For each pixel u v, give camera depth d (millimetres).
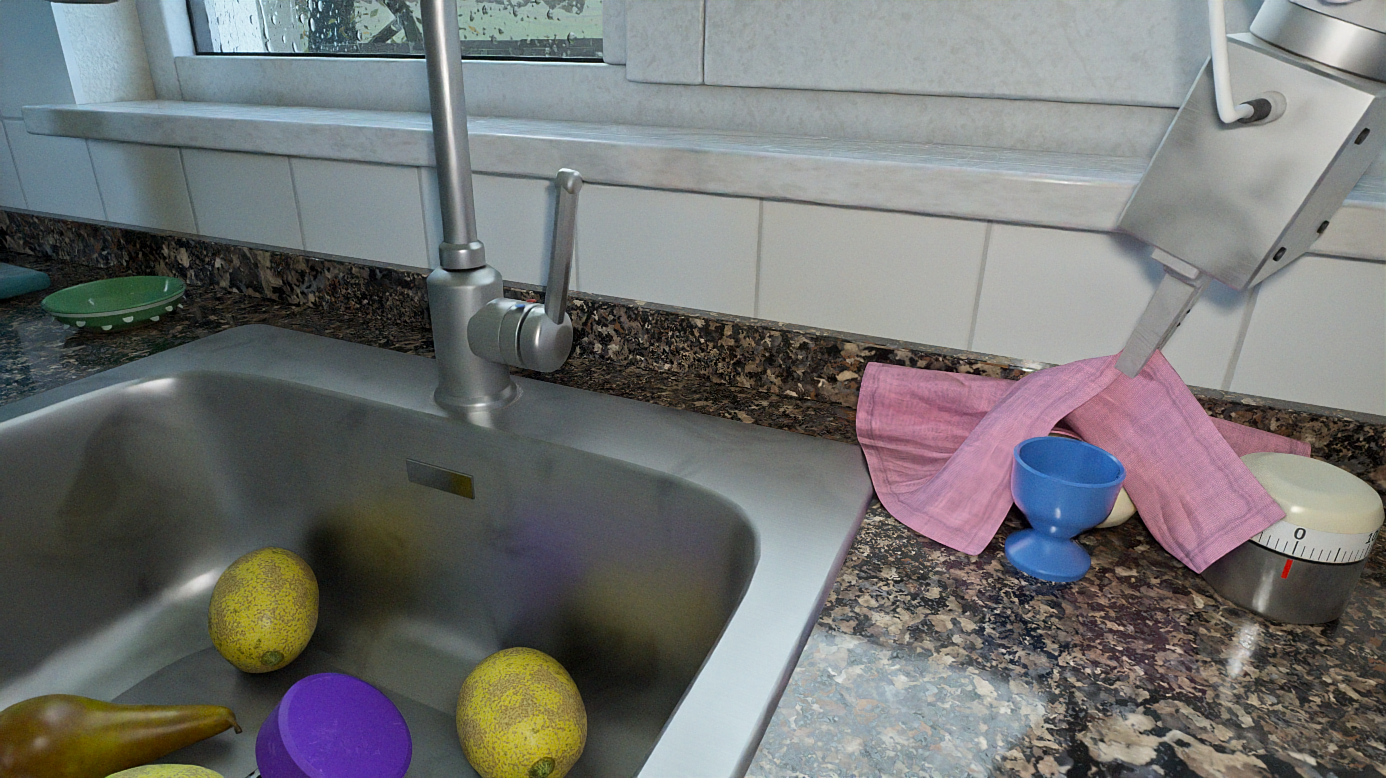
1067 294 488
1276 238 299
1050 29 494
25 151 869
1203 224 317
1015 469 376
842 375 547
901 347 525
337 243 723
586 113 669
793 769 277
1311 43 282
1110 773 276
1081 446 389
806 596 358
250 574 547
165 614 598
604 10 630
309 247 740
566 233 470
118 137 734
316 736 441
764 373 571
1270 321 449
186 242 779
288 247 751
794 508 427
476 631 562
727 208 558
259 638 530
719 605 449
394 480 553
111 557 570
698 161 512
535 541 516
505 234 643
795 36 558
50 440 524
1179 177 318
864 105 577
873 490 448
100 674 549
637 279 609
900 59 536
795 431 520
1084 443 389
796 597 358
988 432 412
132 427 569
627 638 507
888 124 575
